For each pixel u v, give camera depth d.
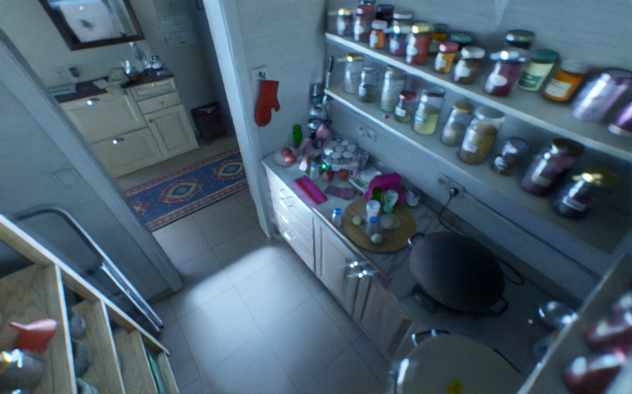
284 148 2.079
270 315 2.205
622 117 0.814
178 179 3.252
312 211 1.734
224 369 1.952
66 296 1.782
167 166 3.422
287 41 1.696
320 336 2.101
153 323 2.022
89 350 1.232
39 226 1.468
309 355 2.013
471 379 0.898
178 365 1.970
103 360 1.205
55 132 1.276
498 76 0.947
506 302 1.266
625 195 1.010
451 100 1.350
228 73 1.683
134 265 1.952
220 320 2.177
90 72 2.838
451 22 1.200
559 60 0.985
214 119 3.536
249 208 2.963
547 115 0.904
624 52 0.871
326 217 1.702
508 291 1.387
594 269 1.191
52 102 1.261
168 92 3.058
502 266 1.480
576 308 1.309
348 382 1.903
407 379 0.901
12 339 0.963
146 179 3.262
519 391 0.884
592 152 1.025
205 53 3.350
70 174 1.405
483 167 1.198
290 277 2.427
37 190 1.374
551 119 0.888
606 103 0.835
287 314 2.211
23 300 1.051
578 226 0.984
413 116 1.476
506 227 1.415
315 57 1.878
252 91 1.744
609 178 0.901
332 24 1.746
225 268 2.483
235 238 2.702
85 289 1.302
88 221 1.595
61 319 1.002
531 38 0.961
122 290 1.766
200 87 3.535
